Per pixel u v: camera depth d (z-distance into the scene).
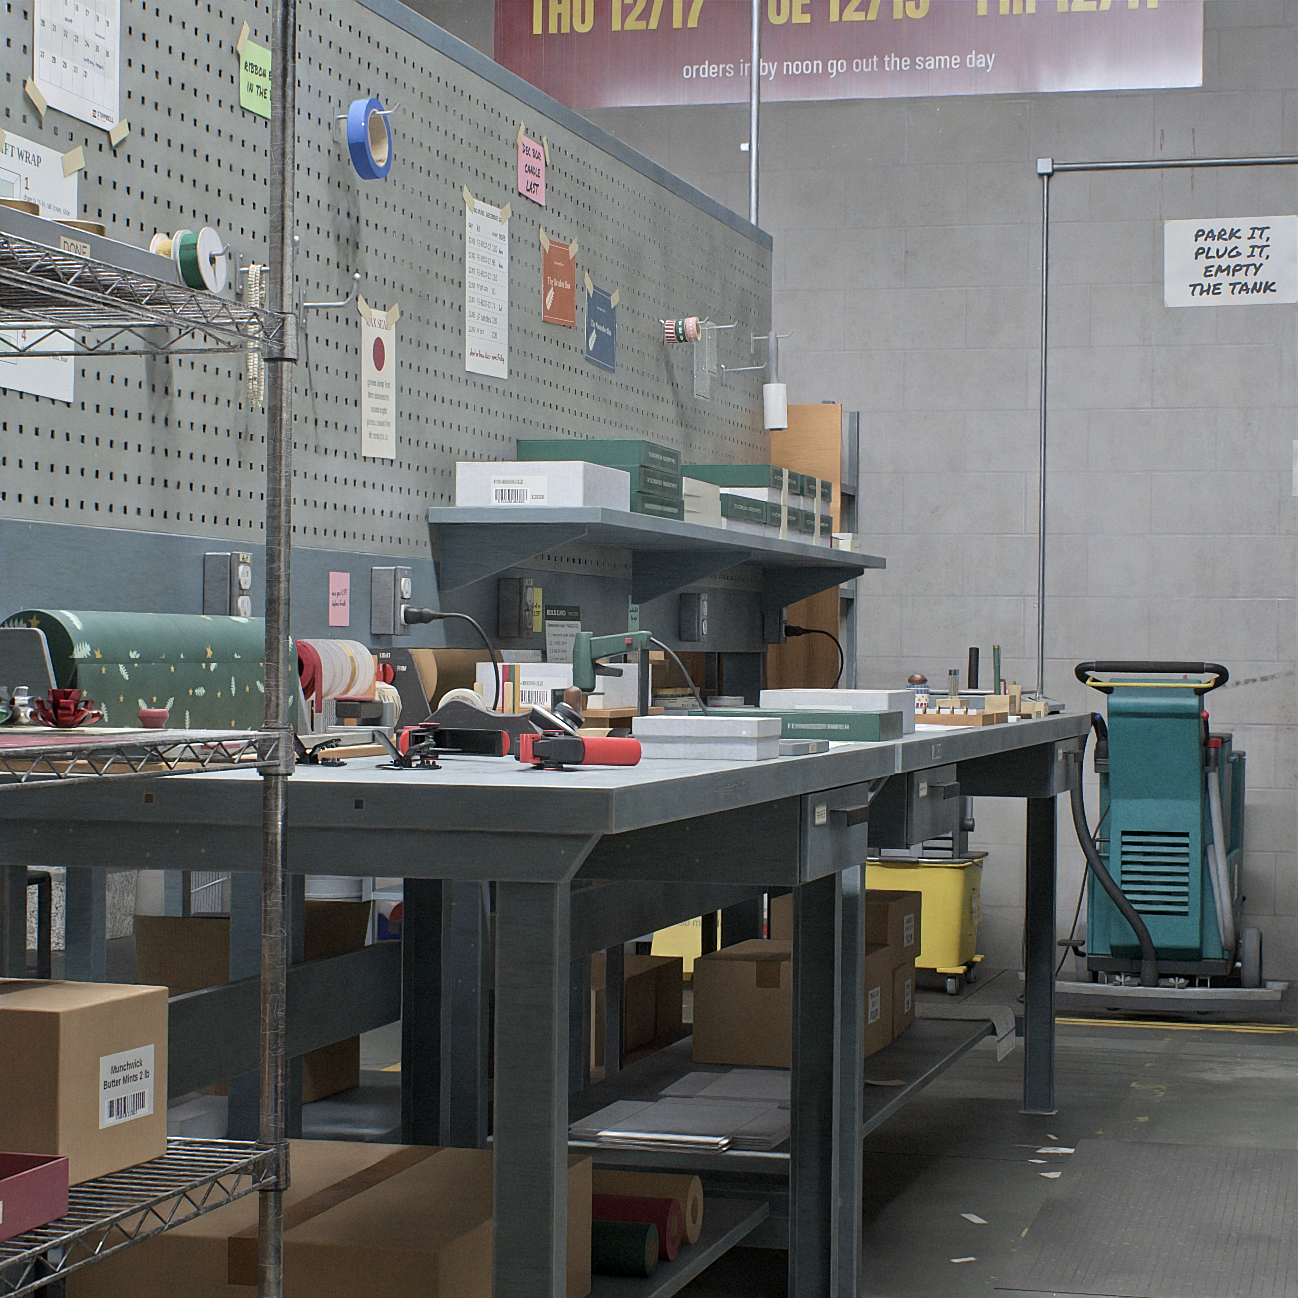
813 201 9.759
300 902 4.052
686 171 9.873
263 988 2.825
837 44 9.736
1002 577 9.592
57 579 3.323
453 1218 3.194
